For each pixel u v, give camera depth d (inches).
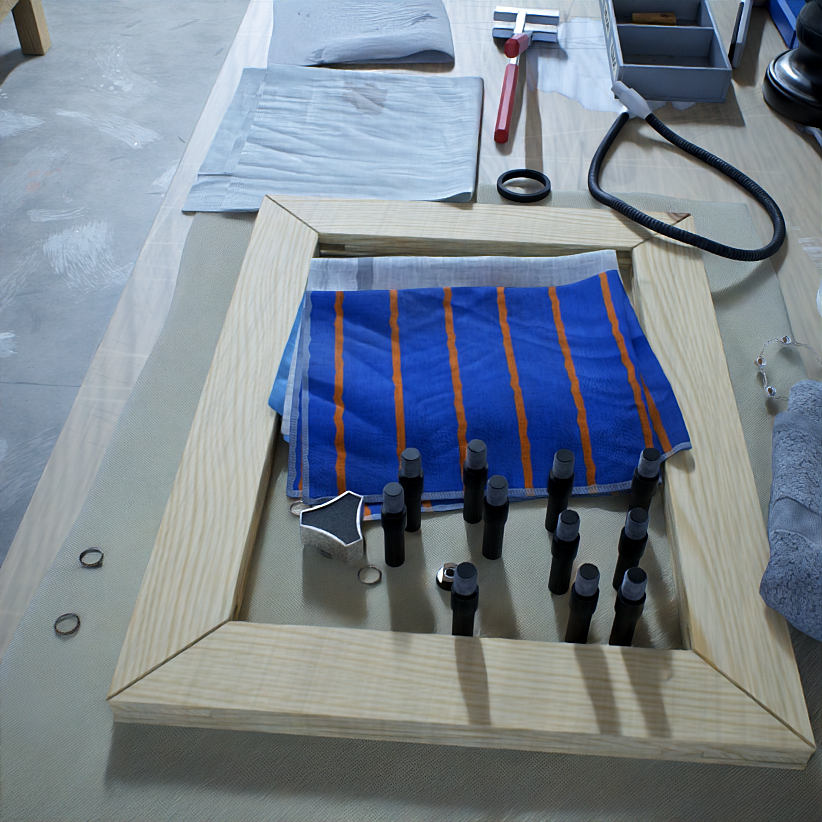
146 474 21.89
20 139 101.72
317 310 24.42
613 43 35.10
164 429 22.86
